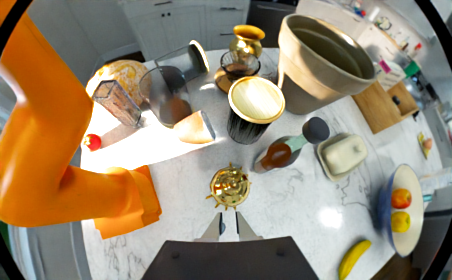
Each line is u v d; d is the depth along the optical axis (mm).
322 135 147
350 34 1463
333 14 1179
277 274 57
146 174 307
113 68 302
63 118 80
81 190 125
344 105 429
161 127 350
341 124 396
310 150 356
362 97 402
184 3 986
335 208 303
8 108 371
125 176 236
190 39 1389
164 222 278
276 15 1232
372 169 346
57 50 802
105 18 1151
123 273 224
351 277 230
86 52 1276
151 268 63
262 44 1616
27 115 54
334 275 238
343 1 1329
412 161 370
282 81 318
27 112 54
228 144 350
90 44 1331
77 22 987
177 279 57
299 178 328
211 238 108
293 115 392
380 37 1156
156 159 326
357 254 228
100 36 1334
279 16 1245
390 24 1028
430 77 790
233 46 391
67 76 73
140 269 234
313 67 204
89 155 316
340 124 396
